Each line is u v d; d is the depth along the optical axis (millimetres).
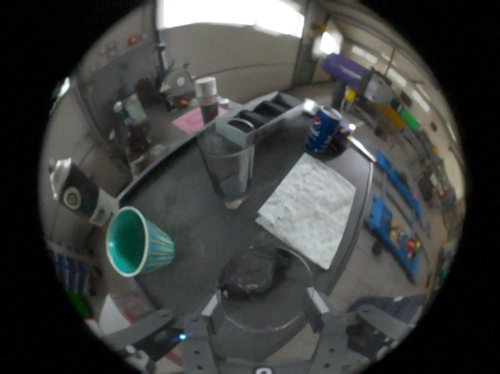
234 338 121
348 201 253
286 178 273
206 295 162
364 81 144
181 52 759
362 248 1086
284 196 253
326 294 161
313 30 1451
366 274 922
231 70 1431
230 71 1435
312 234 216
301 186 265
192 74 1095
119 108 439
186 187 254
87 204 83
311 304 61
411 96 1810
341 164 315
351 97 213
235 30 861
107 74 313
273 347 109
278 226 222
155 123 581
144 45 398
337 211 240
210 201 244
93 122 474
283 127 367
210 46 913
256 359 90
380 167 1775
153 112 655
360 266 983
